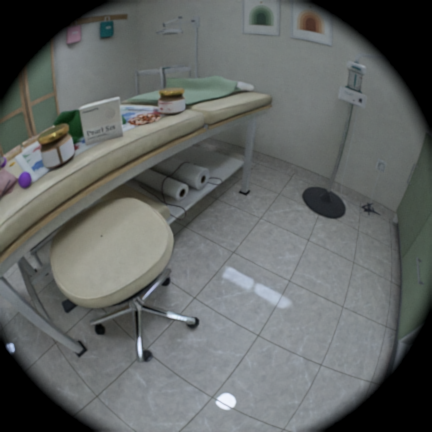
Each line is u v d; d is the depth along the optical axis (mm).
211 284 1005
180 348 764
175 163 1133
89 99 1815
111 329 799
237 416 534
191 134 770
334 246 1171
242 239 1223
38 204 384
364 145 1262
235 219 1346
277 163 1858
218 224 1312
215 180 1208
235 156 2004
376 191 1373
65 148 435
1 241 308
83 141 577
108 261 469
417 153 945
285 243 1198
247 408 559
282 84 1404
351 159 1400
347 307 860
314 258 1110
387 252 1104
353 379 566
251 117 1140
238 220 1340
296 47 1127
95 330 744
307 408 518
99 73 1728
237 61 1481
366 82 963
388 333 689
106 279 436
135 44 1842
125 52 1815
